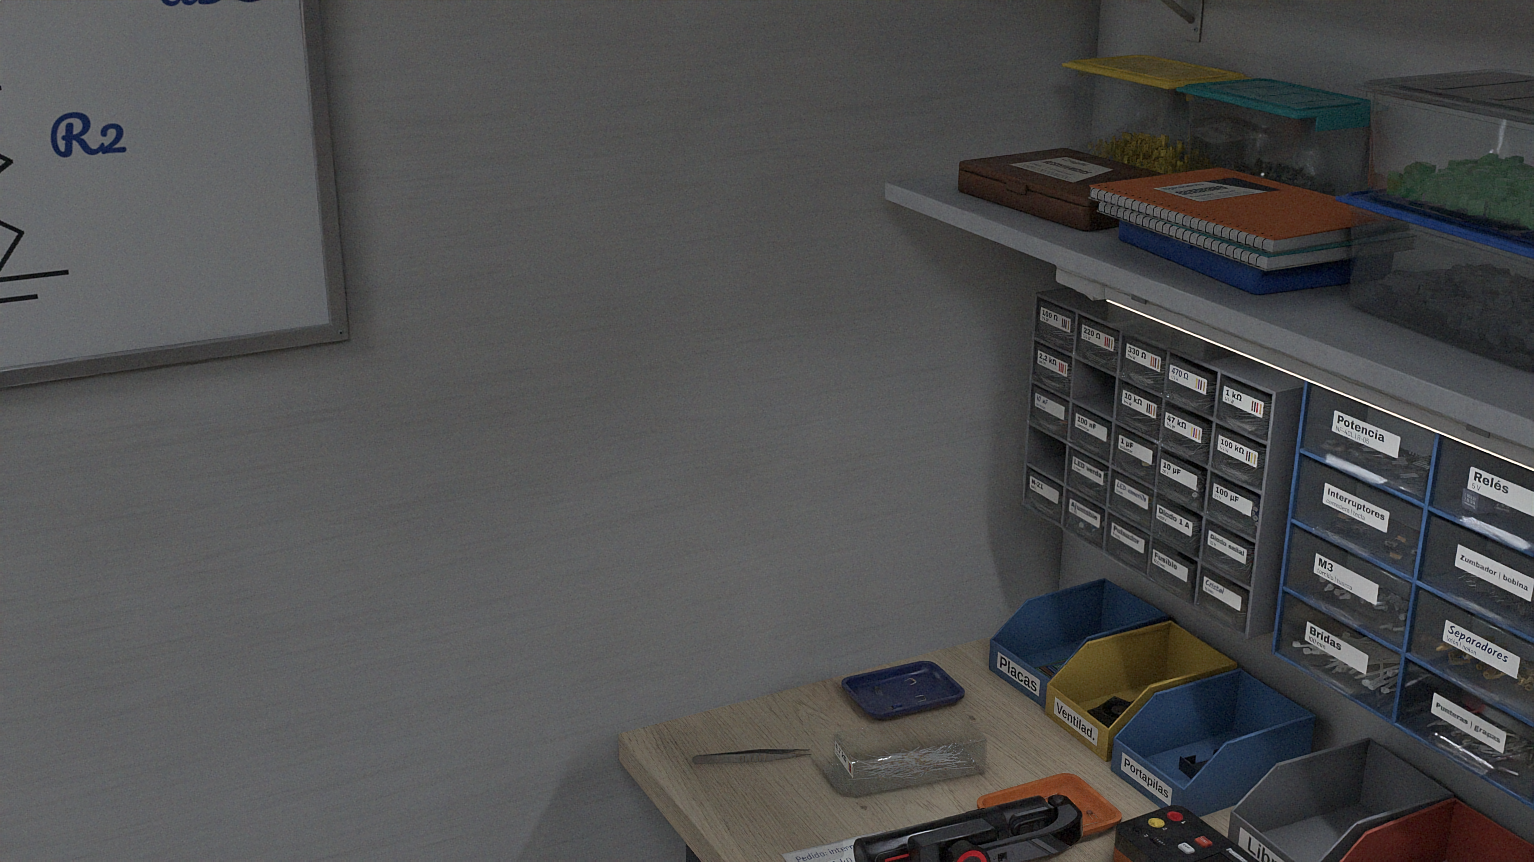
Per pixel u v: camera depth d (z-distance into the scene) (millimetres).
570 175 1570
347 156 1467
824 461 1812
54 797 1526
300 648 1593
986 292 1843
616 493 1703
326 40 1427
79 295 1390
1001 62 1756
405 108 1477
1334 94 1503
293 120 1427
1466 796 1519
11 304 1368
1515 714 1273
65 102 1339
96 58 1340
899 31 1687
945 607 1960
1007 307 1863
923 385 1842
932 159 1754
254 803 1622
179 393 1463
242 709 1585
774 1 1612
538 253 1580
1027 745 1716
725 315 1697
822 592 1868
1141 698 1679
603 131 1572
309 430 1529
